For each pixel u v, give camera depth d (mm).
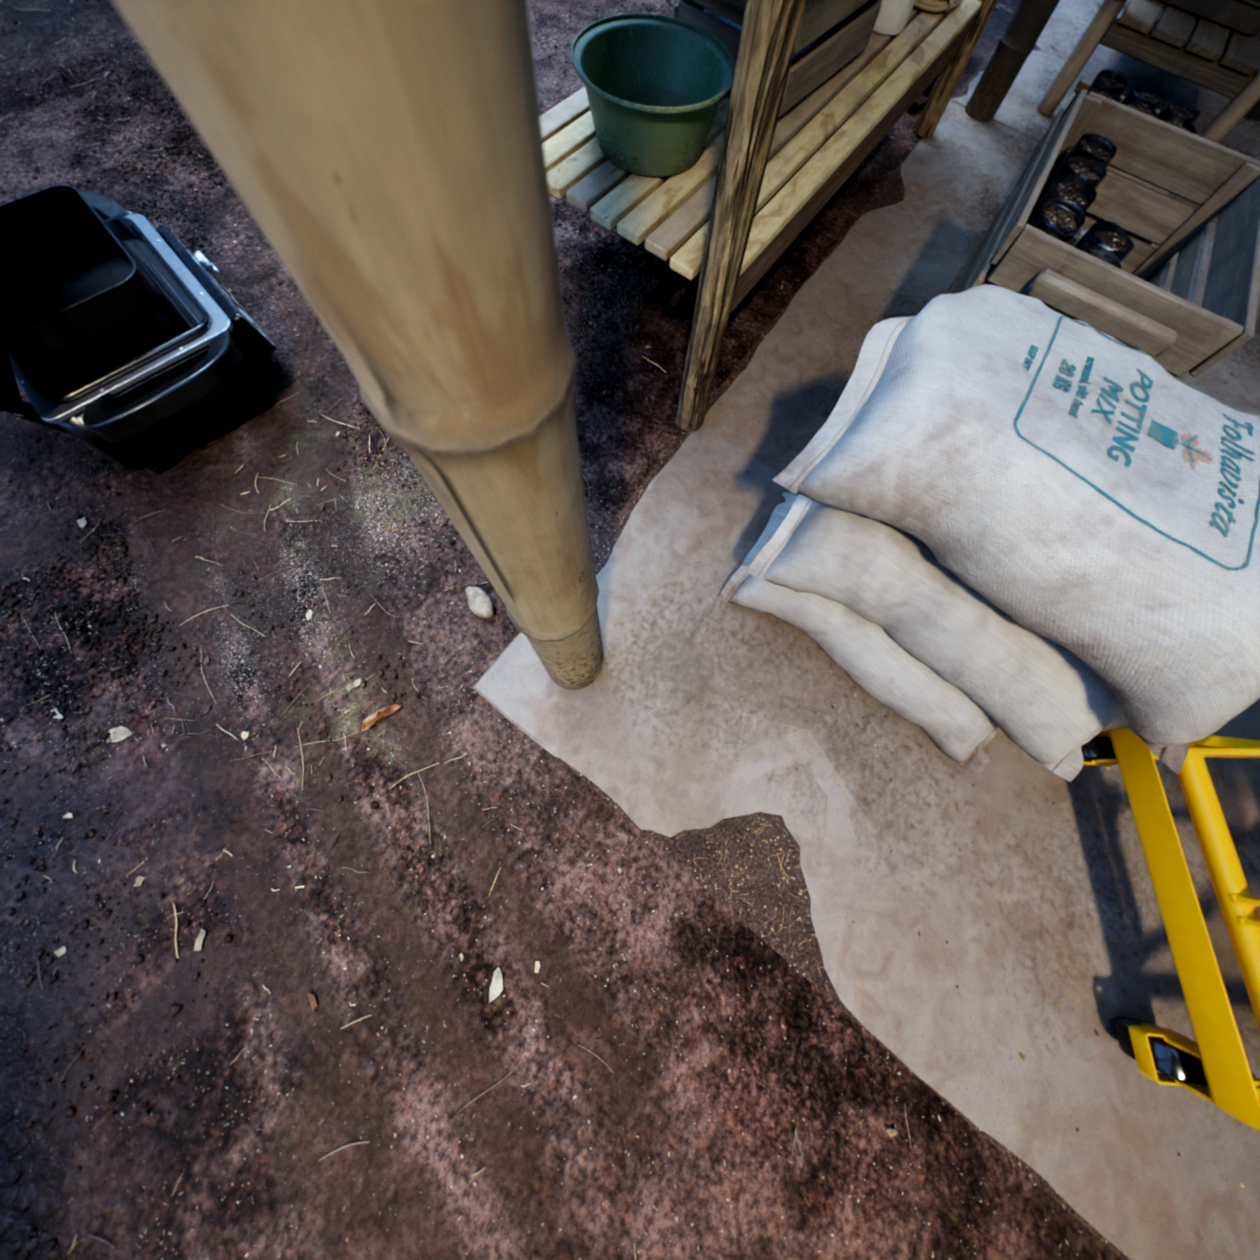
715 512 814
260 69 84
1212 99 1518
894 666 616
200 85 89
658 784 647
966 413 370
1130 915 629
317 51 83
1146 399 389
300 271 124
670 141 697
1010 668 494
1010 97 1428
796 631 744
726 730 680
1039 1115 545
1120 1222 517
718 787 651
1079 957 607
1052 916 622
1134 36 1219
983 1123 540
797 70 780
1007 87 1299
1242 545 335
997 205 1211
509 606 372
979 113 1350
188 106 94
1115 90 1069
